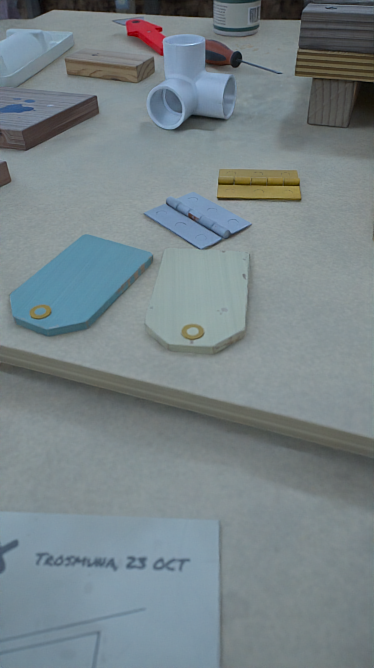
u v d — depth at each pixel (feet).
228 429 0.885
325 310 0.978
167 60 1.595
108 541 0.740
